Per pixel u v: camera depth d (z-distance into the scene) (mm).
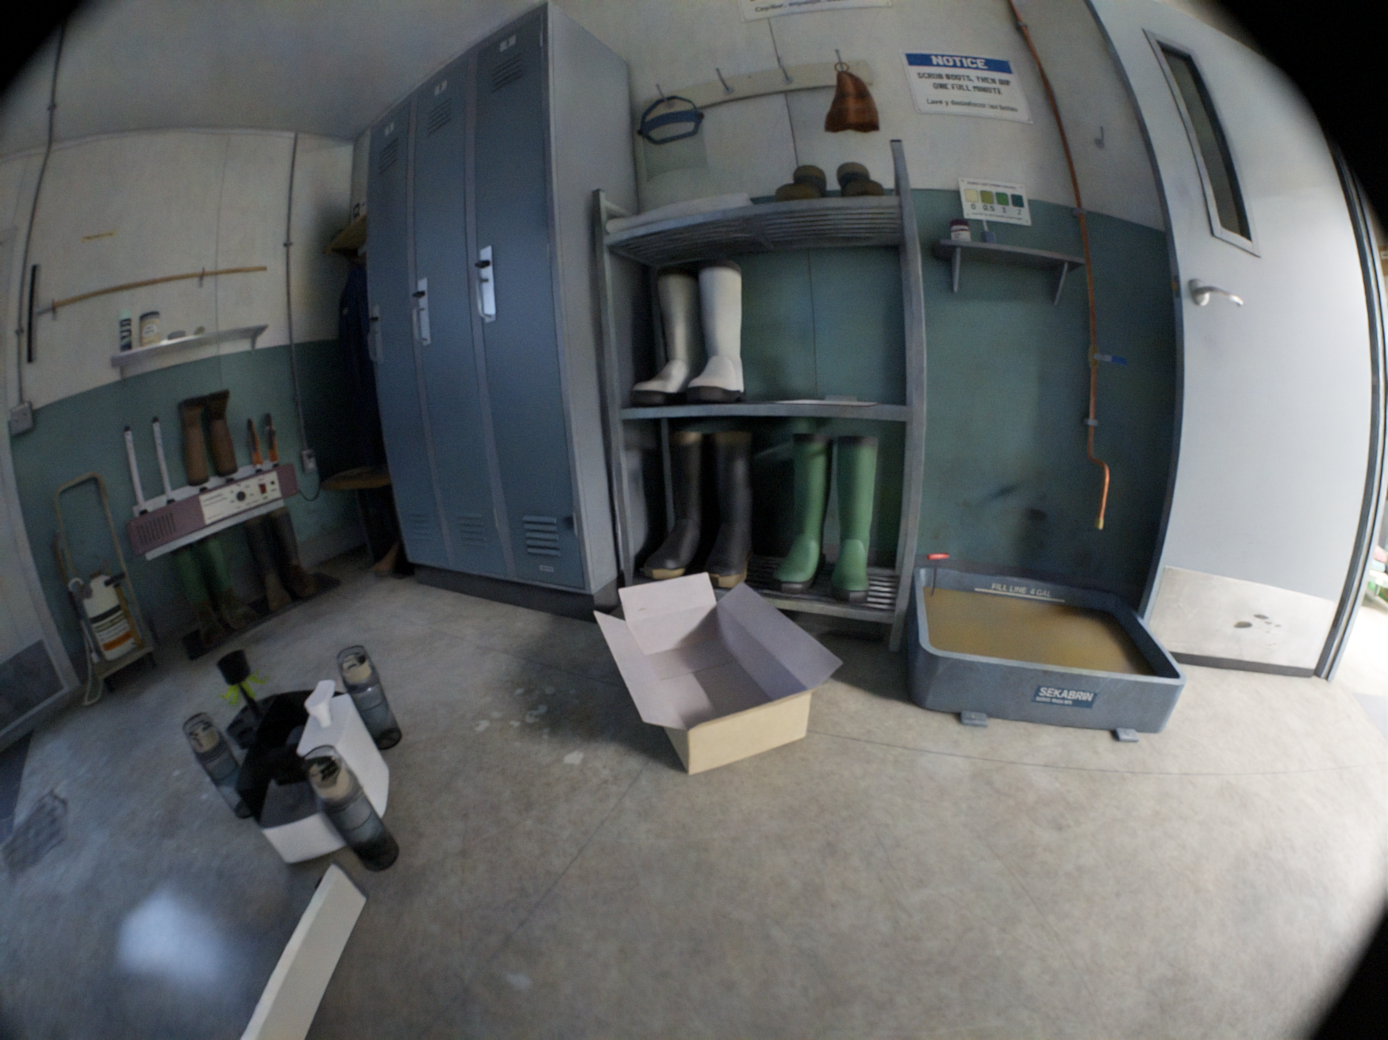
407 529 1604
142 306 942
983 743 704
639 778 760
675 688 1000
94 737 663
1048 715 689
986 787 608
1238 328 346
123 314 824
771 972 412
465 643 1248
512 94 767
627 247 1079
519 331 1058
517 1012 371
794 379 1220
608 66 875
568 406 1076
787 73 778
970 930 390
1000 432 987
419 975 400
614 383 1135
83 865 301
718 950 452
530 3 866
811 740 805
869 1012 332
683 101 948
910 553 943
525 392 1120
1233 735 420
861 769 716
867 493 1107
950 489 1116
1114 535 883
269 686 1033
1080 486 906
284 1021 247
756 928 476
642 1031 354
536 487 1218
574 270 994
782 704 762
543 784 754
